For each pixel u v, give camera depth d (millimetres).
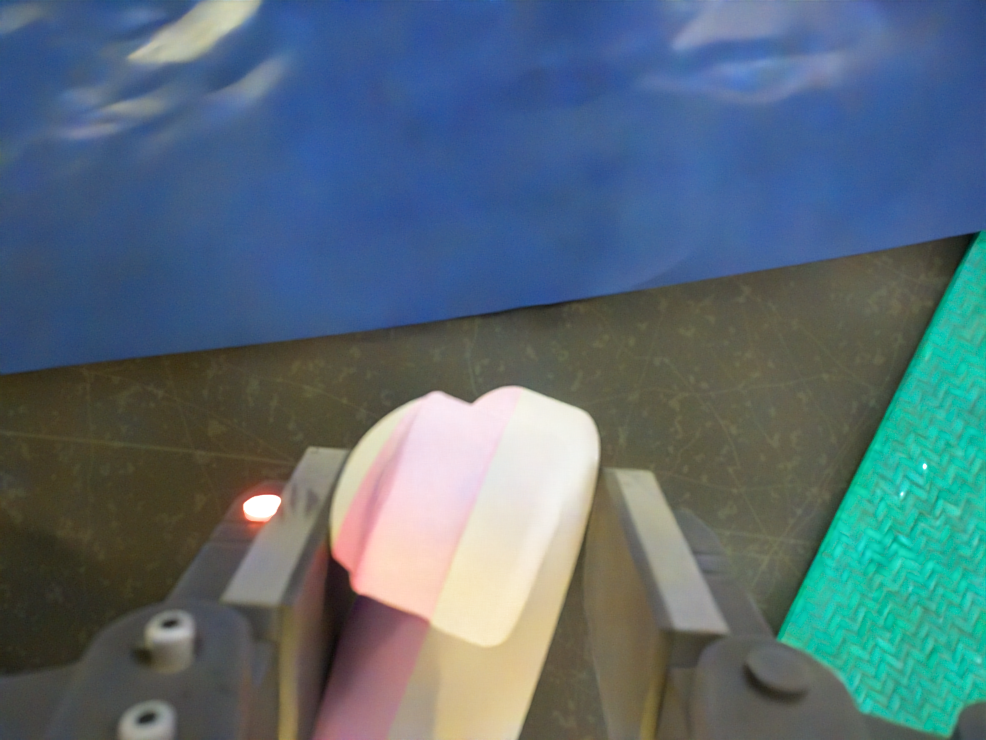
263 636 67
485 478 74
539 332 132
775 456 129
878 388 131
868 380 131
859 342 132
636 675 74
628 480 96
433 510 73
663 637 68
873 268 134
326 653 85
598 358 132
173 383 131
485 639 76
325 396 131
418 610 78
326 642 84
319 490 87
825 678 61
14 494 129
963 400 128
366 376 131
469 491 73
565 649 125
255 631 67
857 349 132
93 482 129
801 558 127
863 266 134
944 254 134
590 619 100
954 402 128
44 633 125
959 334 130
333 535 78
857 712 58
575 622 125
